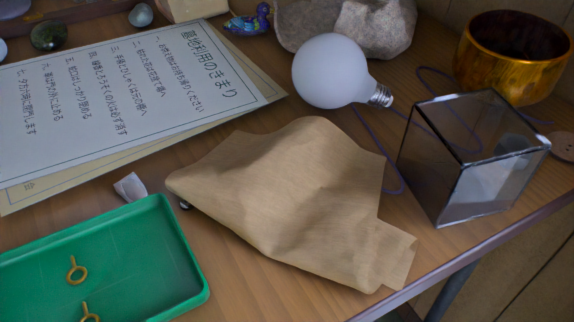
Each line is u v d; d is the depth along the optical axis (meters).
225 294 0.323
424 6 0.623
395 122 0.456
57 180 0.386
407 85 0.501
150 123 0.437
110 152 0.408
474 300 0.773
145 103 0.459
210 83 0.483
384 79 0.509
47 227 0.364
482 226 0.365
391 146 0.431
